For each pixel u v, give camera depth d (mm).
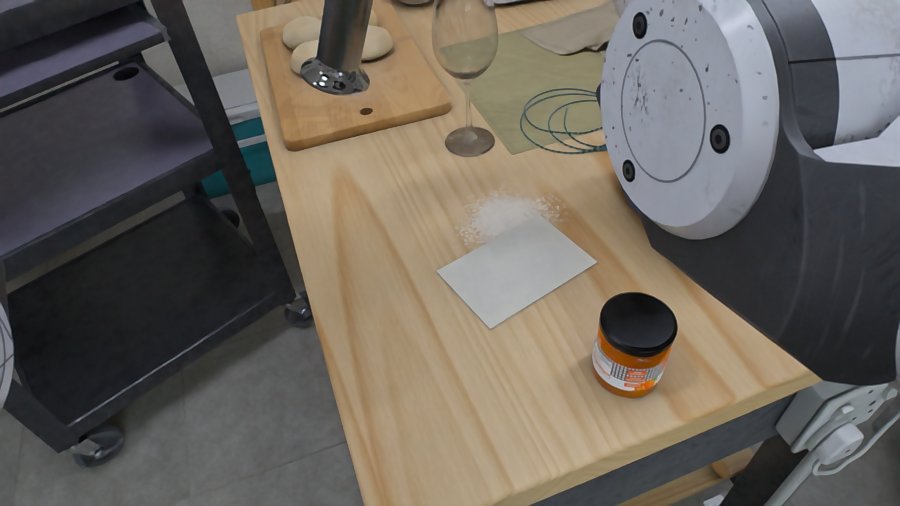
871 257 134
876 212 131
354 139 861
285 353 1700
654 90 174
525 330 608
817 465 715
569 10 1097
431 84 912
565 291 640
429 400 561
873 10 147
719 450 729
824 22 143
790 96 139
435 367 585
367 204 760
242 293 1611
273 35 1068
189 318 1563
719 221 162
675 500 1134
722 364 565
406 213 743
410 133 861
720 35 144
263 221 1437
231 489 1433
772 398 569
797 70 139
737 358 568
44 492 1457
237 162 1301
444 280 661
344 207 759
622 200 732
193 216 1845
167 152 1272
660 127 175
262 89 978
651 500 1135
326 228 735
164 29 1029
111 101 1439
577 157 796
